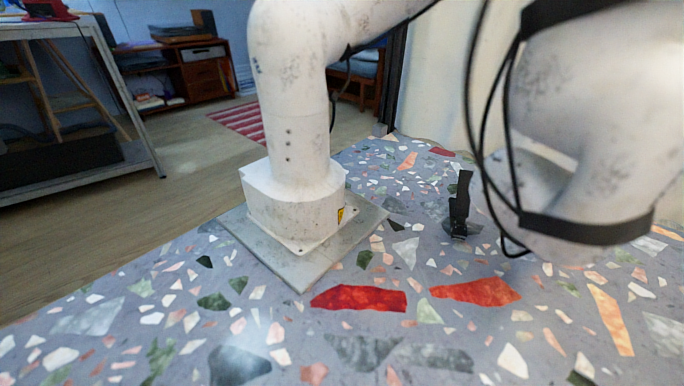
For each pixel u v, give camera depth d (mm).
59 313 302
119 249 1306
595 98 170
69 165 1510
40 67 2140
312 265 350
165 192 1668
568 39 176
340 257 365
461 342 288
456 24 526
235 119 2575
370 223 416
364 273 354
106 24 2141
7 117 2114
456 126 597
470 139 175
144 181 1753
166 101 2679
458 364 271
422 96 620
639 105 155
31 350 271
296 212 344
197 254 372
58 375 255
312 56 262
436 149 634
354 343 284
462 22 519
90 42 2293
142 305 312
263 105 296
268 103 288
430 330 297
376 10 316
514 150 255
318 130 313
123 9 2365
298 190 346
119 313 303
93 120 2489
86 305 310
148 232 1399
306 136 308
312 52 260
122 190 1673
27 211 1501
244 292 328
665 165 162
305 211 344
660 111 152
